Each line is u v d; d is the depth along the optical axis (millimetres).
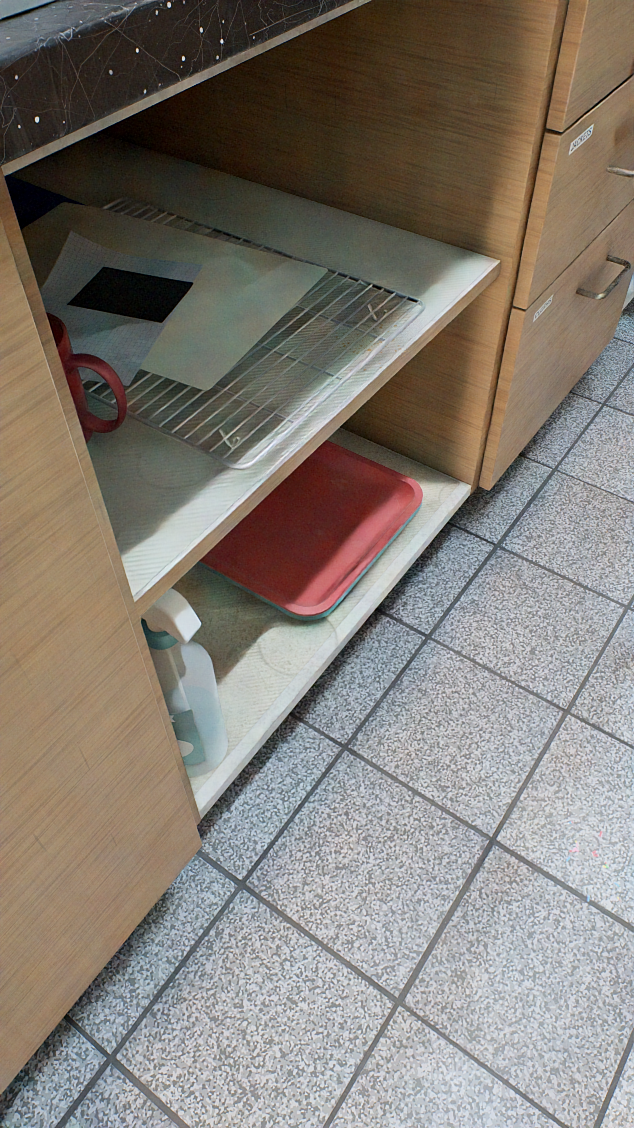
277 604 969
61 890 616
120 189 1009
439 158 853
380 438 1185
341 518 1083
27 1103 769
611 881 894
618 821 939
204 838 934
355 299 838
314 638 969
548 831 932
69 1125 757
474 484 1142
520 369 1014
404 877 901
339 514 1087
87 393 713
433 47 783
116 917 724
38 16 312
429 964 842
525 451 1355
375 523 1076
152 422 714
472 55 767
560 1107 760
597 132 866
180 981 836
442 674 1073
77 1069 786
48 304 804
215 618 990
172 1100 768
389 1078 777
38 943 623
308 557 1039
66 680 502
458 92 797
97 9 316
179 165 1051
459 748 1002
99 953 728
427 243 910
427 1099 766
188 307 797
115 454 687
